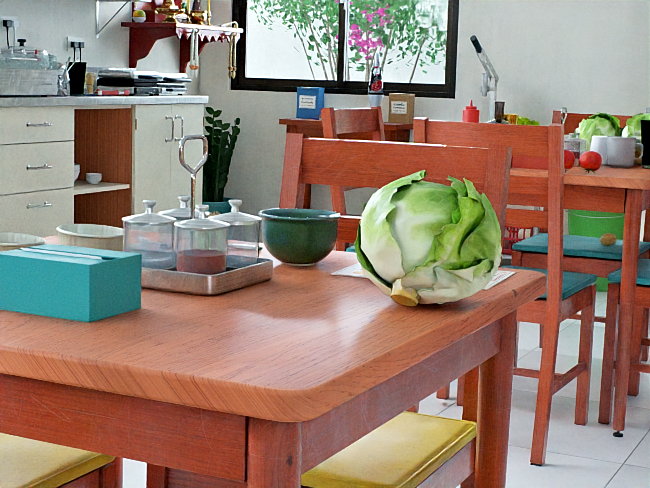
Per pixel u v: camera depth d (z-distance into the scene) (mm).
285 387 1001
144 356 1092
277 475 1041
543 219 3145
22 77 4850
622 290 3403
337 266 1640
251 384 1007
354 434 1192
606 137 3845
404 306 1369
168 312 1294
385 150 2087
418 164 2063
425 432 1900
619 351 3426
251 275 1463
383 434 1891
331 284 1498
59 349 1109
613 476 3114
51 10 5842
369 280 1536
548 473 3121
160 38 6353
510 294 1483
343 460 1733
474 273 1342
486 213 1330
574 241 4245
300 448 1058
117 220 5623
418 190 1339
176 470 1798
